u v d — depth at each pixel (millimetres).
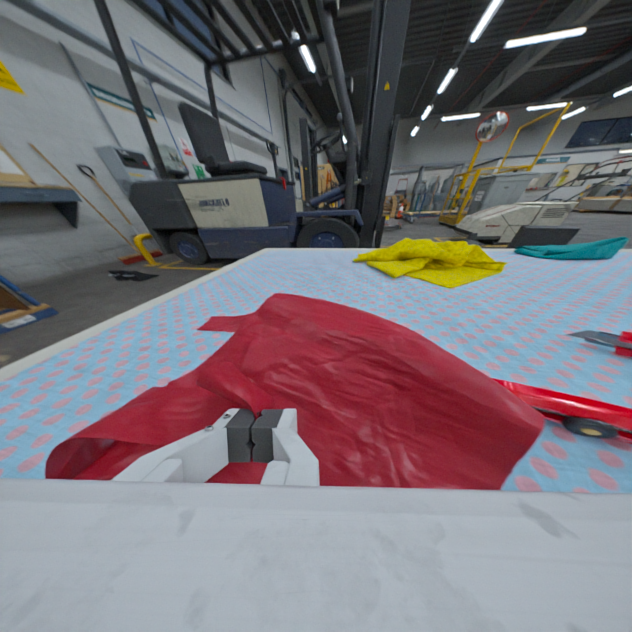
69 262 2280
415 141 12229
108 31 1189
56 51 1996
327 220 1651
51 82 1991
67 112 2118
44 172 2023
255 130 5341
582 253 487
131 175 2542
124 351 252
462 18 5216
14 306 1222
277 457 67
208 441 67
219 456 70
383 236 3657
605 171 11547
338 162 1462
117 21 2405
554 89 9049
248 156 5198
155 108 2930
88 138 2297
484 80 8082
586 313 285
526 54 6507
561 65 7051
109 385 203
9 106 1785
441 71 7374
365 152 1498
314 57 6366
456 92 8937
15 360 932
